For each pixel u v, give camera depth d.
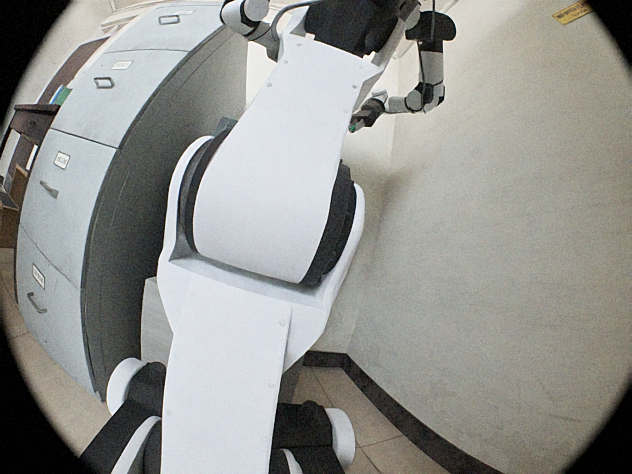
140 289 0.419
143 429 0.057
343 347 0.986
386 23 0.177
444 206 0.702
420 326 0.619
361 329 0.951
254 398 0.115
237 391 0.114
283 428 0.262
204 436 0.076
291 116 0.166
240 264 0.165
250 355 0.135
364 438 0.392
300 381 0.724
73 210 0.161
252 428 0.098
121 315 0.304
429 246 0.723
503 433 0.149
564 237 0.238
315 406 0.316
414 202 0.893
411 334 0.642
